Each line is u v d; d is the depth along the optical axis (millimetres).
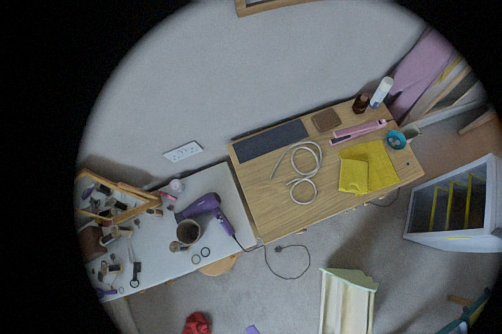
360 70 749
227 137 837
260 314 1505
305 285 1560
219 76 533
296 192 796
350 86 833
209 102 610
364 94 782
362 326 970
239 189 1109
